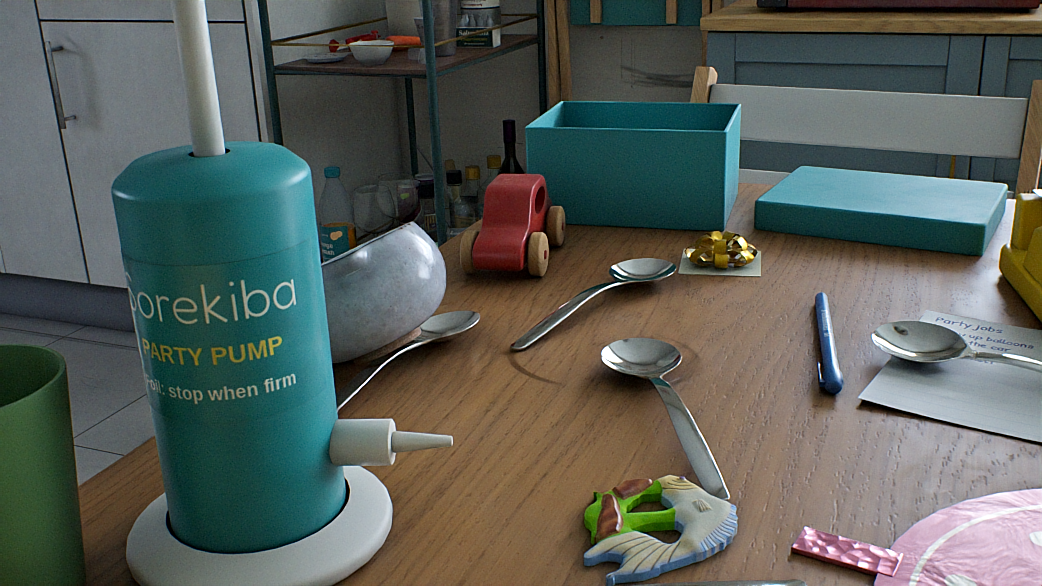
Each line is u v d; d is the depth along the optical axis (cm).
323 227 225.9
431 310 61.4
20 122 253.0
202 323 39.2
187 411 40.6
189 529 43.1
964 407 55.5
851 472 49.9
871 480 49.1
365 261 58.0
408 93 267.4
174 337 39.6
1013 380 58.3
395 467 51.9
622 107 97.7
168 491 43.4
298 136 237.6
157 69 232.1
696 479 49.8
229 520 42.2
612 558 43.7
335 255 227.2
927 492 48.0
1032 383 57.8
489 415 56.8
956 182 89.2
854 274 75.8
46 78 245.2
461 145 275.4
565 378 60.9
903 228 80.7
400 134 281.2
